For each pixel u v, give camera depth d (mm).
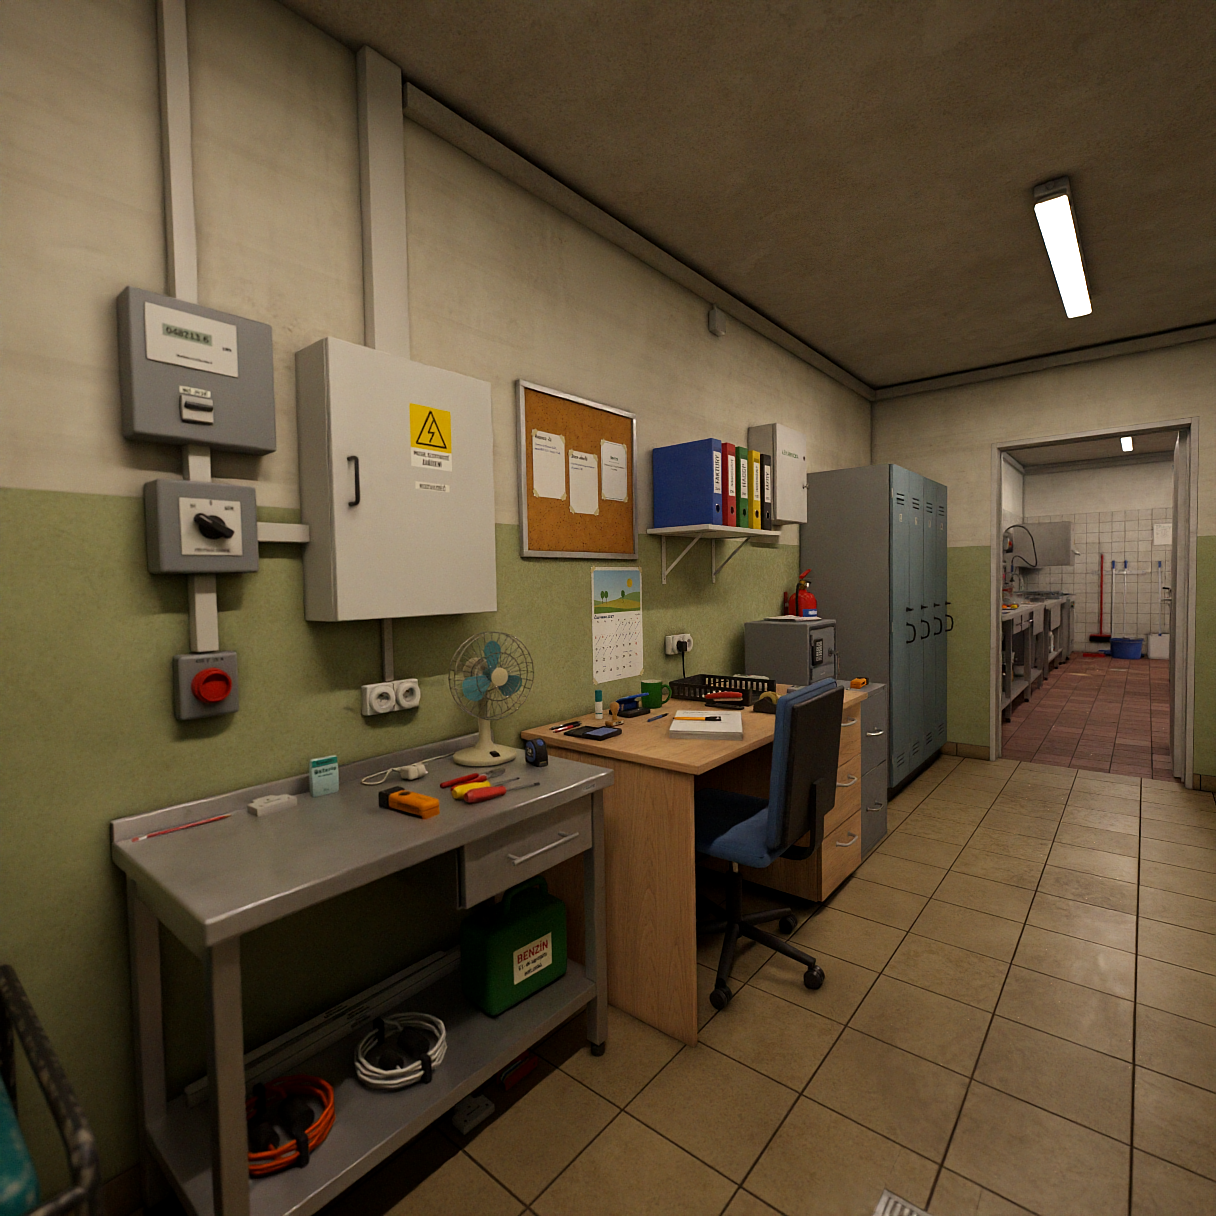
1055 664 8184
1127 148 2025
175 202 1278
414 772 1581
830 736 1972
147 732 1285
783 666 2942
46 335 1162
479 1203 1276
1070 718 5408
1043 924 2249
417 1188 1311
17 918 1140
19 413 1135
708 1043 1704
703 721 2028
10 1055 1087
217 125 1370
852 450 4330
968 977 1962
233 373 1326
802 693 1833
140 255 1268
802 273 2815
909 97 1791
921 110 1842
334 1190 1117
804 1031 1742
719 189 2197
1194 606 3566
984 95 1789
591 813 1633
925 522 3848
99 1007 1231
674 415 2701
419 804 1326
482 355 1921
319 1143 1179
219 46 1372
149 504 1254
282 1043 1405
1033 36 1595
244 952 1429
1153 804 3382
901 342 3672
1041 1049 1659
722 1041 1710
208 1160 1157
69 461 1188
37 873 1160
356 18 1507
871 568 3435
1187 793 3539
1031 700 6204
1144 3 1508
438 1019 1449
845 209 2331
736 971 2014
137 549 1269
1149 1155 1353
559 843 1470
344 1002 1540
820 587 3616
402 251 1661
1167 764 4075
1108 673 7756
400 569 1544
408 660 1739
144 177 1272
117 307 1232
